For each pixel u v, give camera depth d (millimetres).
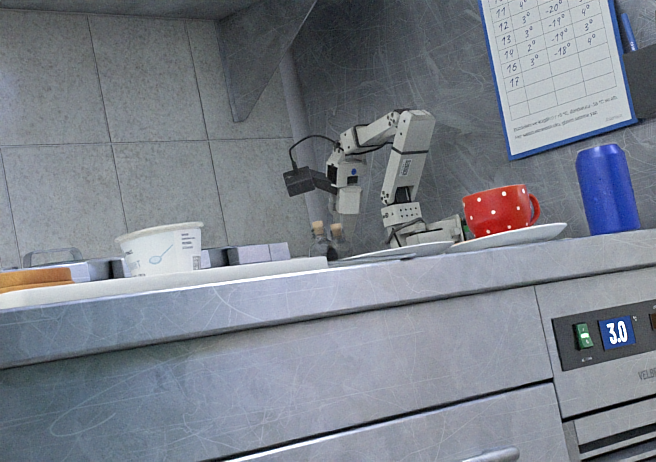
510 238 1803
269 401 1420
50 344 1228
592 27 2189
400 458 1530
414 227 2248
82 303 1260
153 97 2366
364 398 1514
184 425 1340
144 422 1308
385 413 1532
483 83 2342
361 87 2509
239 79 2478
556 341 1770
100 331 1267
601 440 1846
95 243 2221
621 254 1869
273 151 2534
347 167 2350
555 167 2262
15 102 2173
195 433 1347
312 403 1460
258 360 1421
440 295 1601
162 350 1340
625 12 2169
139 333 1297
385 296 1537
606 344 1838
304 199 2563
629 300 1901
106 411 1282
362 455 1492
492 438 1643
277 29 2414
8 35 2190
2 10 2192
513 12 2281
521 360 1714
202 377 1367
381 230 2497
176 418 1335
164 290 1328
